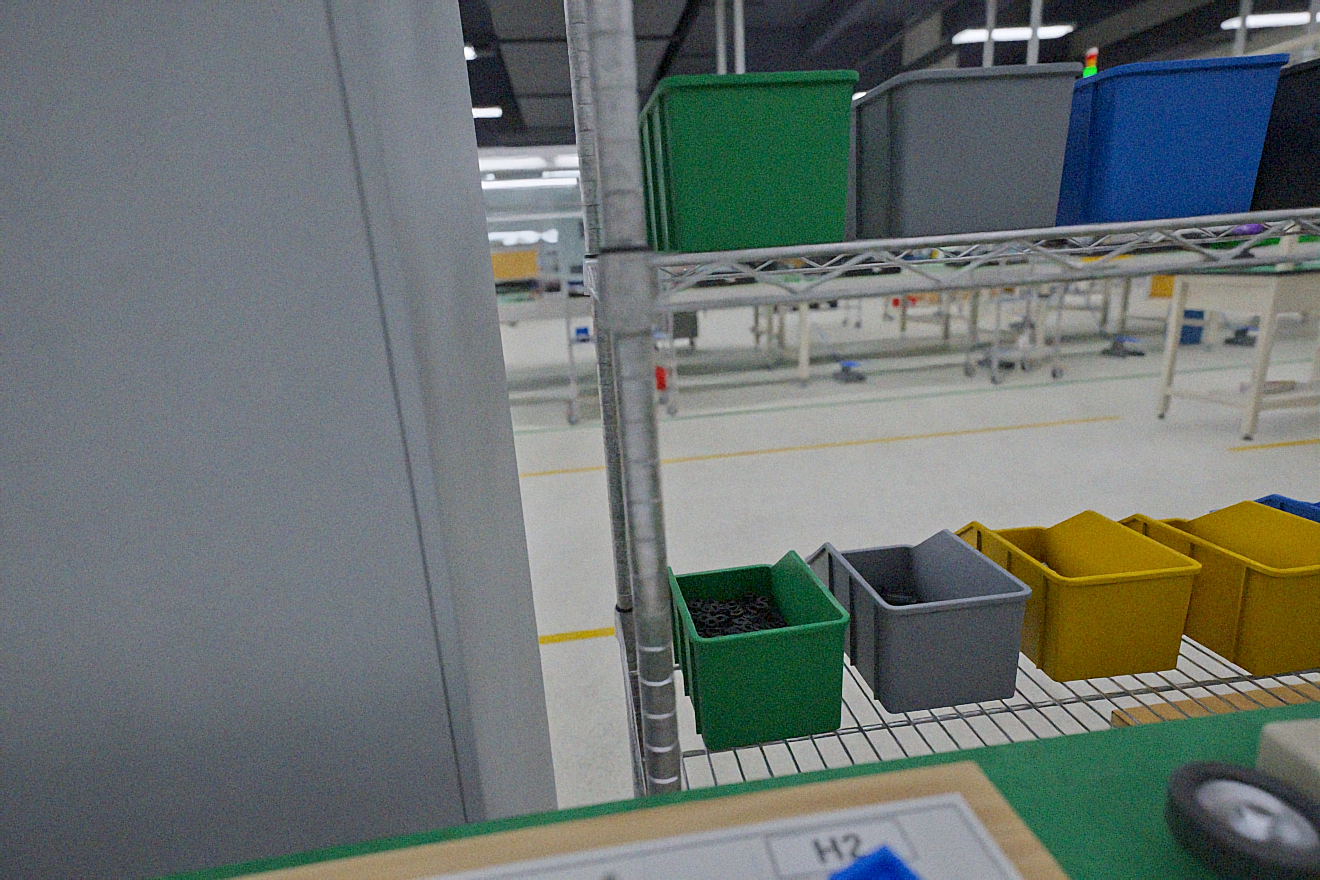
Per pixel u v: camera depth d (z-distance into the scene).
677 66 12.367
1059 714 1.527
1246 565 0.679
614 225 0.369
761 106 0.492
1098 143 0.575
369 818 0.432
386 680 0.410
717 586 0.839
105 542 0.368
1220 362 5.131
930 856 0.307
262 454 0.367
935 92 0.517
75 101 0.317
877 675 0.675
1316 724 0.348
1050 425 3.776
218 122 0.326
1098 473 2.996
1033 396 4.463
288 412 0.363
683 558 2.413
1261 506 0.804
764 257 0.380
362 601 0.395
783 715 0.632
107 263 0.335
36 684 0.383
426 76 0.477
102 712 0.392
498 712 0.523
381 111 0.343
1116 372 5.025
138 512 0.366
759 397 4.973
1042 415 3.990
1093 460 3.166
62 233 0.329
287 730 0.410
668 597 0.436
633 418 0.397
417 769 0.428
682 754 0.636
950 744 1.455
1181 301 3.604
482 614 0.492
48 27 0.309
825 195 0.518
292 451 0.369
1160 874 0.327
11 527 0.360
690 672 0.671
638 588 0.428
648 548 0.418
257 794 0.418
